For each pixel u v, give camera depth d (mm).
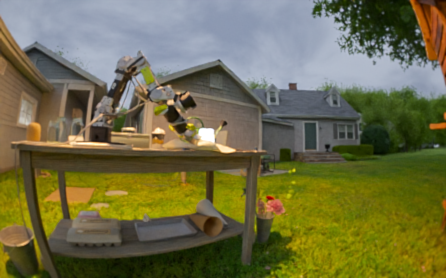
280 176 4578
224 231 934
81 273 546
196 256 993
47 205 1219
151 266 832
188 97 643
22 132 2541
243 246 923
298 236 1221
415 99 16563
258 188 3055
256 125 7196
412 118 11734
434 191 993
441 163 2425
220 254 1050
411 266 295
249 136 6953
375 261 573
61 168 466
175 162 717
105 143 610
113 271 682
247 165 924
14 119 2099
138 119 7191
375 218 1111
